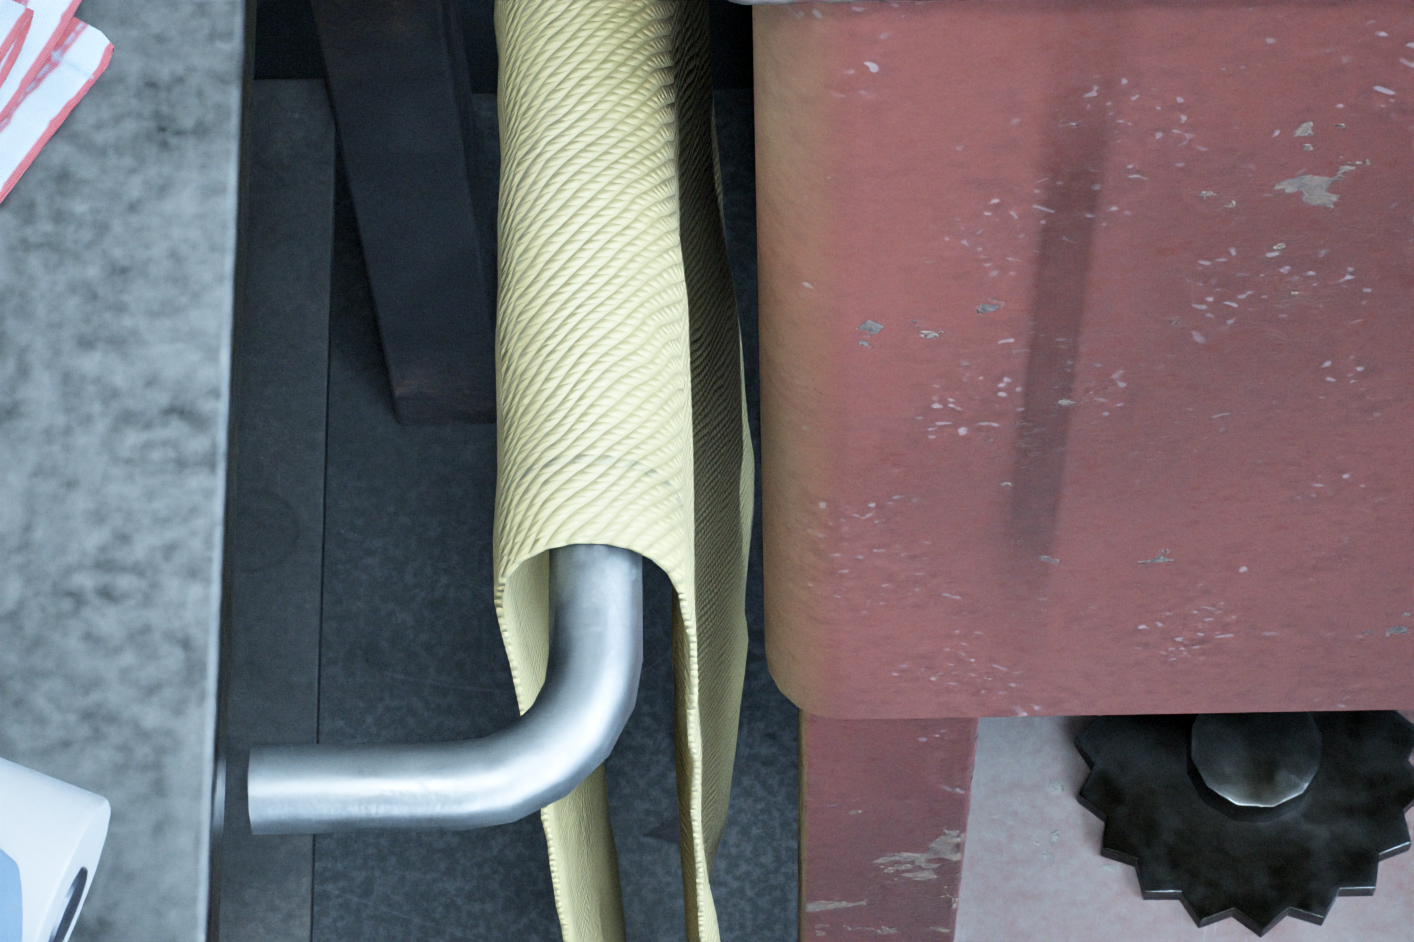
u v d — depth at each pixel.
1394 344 0.650
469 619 1.485
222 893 1.205
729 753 1.031
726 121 1.570
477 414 1.508
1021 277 0.626
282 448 1.265
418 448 1.514
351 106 1.298
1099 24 0.558
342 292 1.541
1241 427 0.677
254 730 1.227
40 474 0.575
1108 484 0.698
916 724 0.821
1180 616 0.752
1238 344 0.649
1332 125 0.584
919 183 0.598
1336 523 0.714
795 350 0.656
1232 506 0.707
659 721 1.468
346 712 1.471
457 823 0.594
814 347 0.651
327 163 1.307
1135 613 0.751
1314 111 0.581
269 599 1.244
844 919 0.934
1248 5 0.554
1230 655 0.770
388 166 1.334
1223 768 1.209
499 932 1.436
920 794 0.858
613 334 0.615
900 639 0.760
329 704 1.472
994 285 0.629
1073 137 0.587
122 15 0.606
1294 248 0.619
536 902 1.440
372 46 1.264
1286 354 0.652
